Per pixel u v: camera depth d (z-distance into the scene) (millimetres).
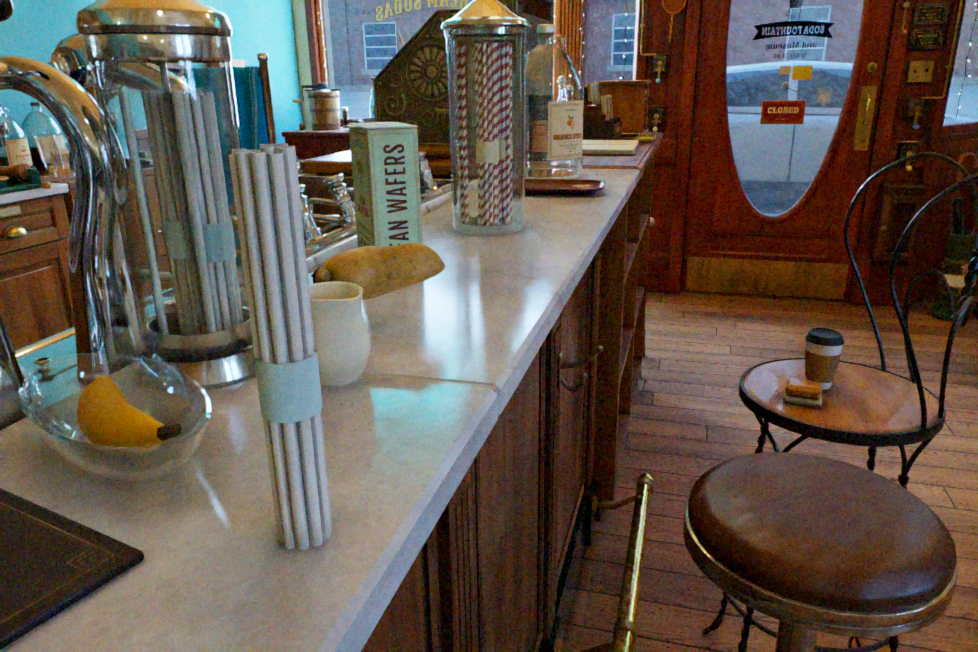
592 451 2073
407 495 418
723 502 964
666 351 3617
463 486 824
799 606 840
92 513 405
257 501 414
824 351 1338
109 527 392
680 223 4418
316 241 1207
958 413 2925
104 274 610
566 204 1353
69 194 2997
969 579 1976
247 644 310
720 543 910
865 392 1360
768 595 857
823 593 829
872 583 826
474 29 1017
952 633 1788
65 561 356
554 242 1046
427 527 420
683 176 4328
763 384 1398
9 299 2737
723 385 3214
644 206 2999
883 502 951
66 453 471
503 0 1930
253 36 4988
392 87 2084
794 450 2655
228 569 357
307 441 354
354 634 331
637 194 2443
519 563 1230
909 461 1275
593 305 1898
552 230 1127
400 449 469
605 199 1401
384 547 372
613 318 2009
